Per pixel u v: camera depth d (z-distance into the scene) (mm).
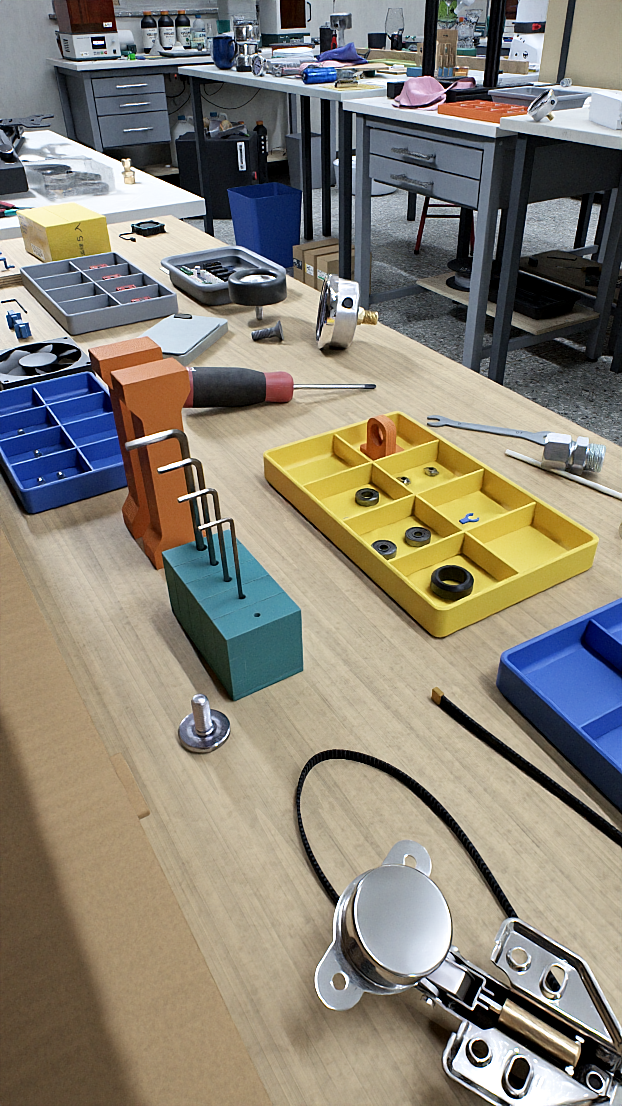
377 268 3473
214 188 4170
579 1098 217
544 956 248
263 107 4993
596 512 496
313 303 836
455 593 416
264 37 4667
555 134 1713
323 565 456
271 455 529
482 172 1978
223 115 4653
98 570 456
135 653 398
